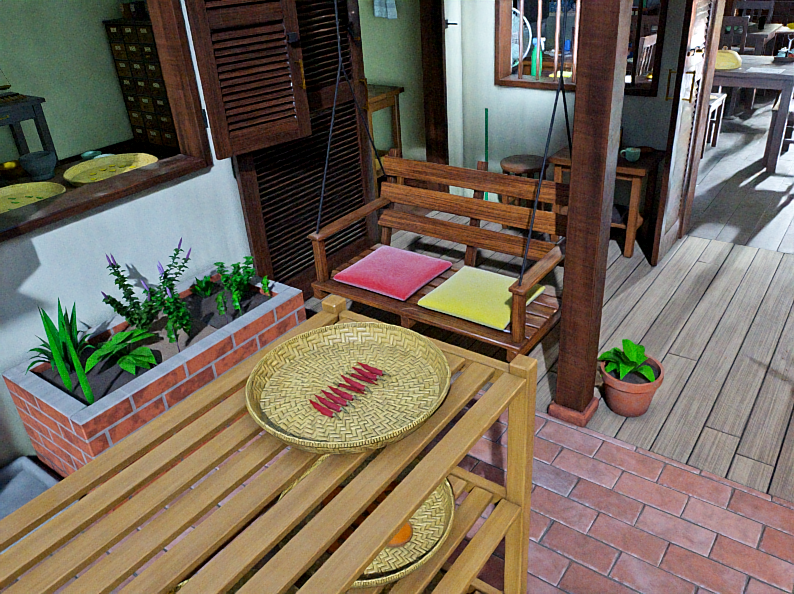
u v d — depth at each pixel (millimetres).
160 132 6284
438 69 4321
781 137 4887
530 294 2523
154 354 2522
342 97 3510
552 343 3151
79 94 6121
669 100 3786
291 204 3402
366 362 1233
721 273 3662
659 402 2715
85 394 2203
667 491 2292
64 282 2552
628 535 2137
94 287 2661
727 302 3383
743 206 4484
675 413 2648
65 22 5863
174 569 852
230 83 2804
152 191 2772
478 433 1049
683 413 2645
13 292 2401
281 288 2857
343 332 1297
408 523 1285
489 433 2616
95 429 2158
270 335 2736
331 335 1294
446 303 2493
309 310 3582
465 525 1287
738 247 3936
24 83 5708
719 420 2594
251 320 2630
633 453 2466
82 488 995
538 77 4238
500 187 2704
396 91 4759
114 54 6190
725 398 2711
